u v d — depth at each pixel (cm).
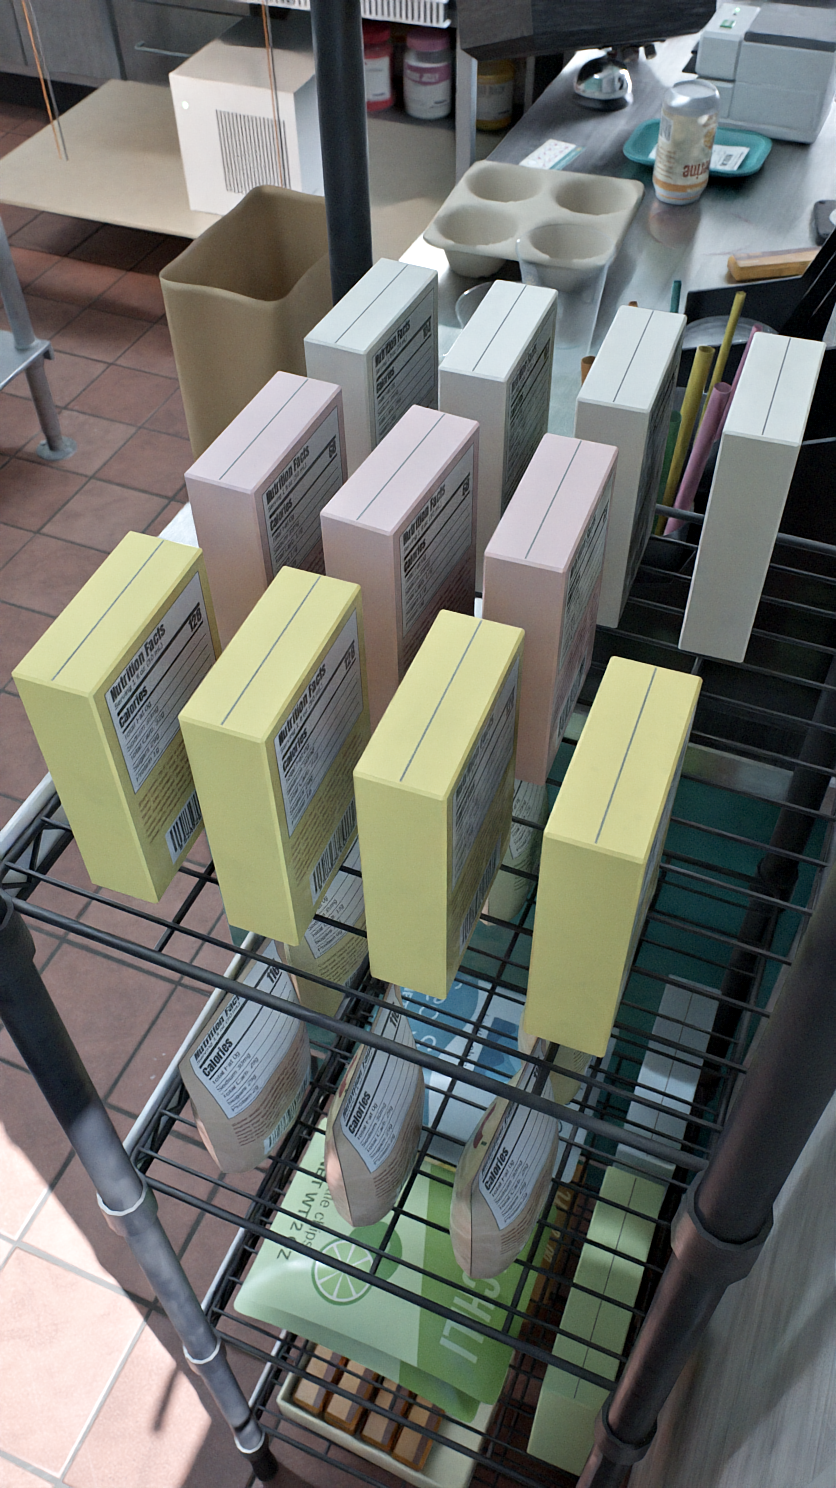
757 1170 38.8
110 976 183.7
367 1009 126.6
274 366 85.3
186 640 49.3
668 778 40.3
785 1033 33.2
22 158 319.8
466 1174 66.7
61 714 44.8
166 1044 176.1
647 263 139.1
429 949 47.4
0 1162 164.9
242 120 277.9
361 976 51.3
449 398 58.1
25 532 253.9
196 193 295.9
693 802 96.7
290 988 74.5
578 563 50.0
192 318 85.3
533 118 165.7
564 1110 46.9
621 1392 63.3
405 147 321.7
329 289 88.1
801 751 82.7
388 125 330.9
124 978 183.4
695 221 145.6
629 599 66.3
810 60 151.2
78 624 45.6
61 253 333.2
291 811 46.3
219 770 43.9
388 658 54.5
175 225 294.4
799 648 85.5
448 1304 95.2
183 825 53.7
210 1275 154.8
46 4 362.2
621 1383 63.2
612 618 64.1
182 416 281.3
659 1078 96.8
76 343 302.7
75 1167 164.4
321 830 50.5
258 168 285.0
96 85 377.0
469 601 61.3
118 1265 155.9
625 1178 91.5
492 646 44.6
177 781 52.0
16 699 222.1
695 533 96.5
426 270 63.0
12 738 215.8
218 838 47.5
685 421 86.8
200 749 43.4
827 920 29.3
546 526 49.1
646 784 40.2
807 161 155.7
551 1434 90.1
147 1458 141.6
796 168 154.4
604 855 38.6
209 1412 144.6
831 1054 32.6
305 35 291.2
